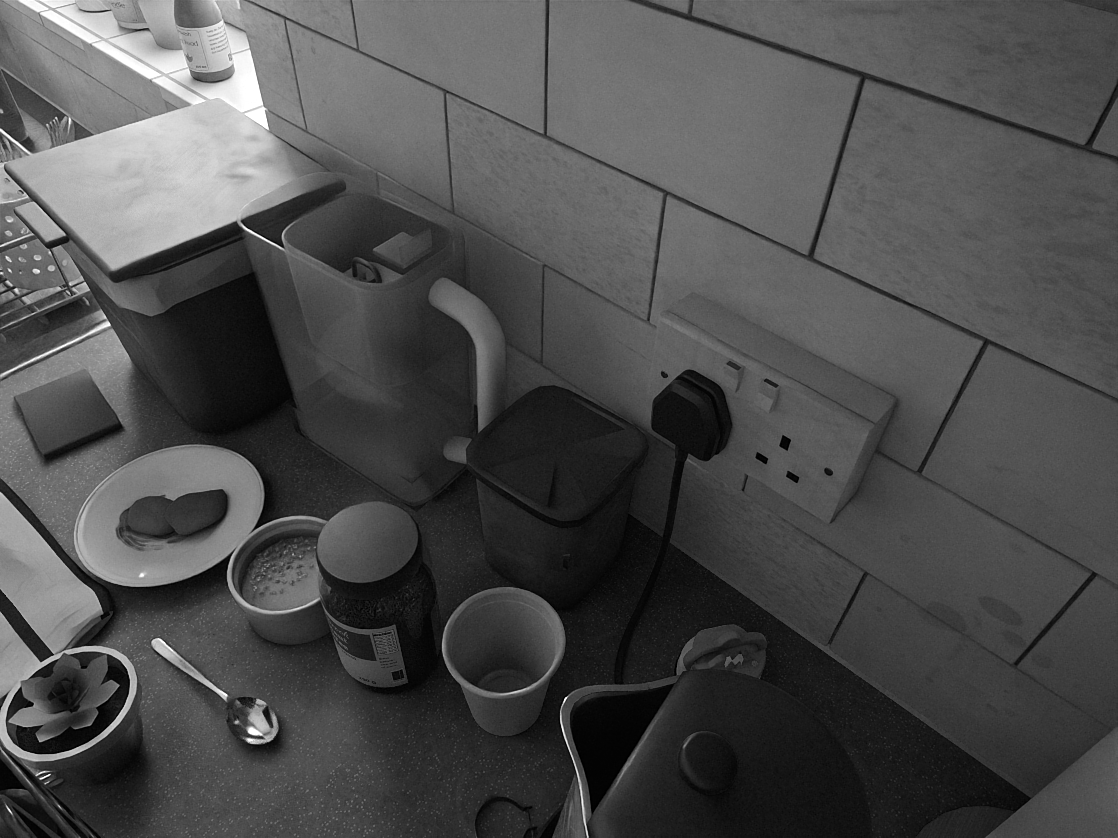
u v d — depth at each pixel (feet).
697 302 1.686
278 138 2.400
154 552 2.172
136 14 3.351
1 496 2.274
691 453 1.694
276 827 1.716
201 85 3.050
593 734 1.246
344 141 2.357
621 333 1.949
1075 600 1.465
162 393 2.567
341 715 1.892
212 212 2.105
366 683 1.876
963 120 1.175
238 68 3.168
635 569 2.202
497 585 2.154
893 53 1.194
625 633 2.041
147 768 1.793
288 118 2.511
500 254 2.122
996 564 1.544
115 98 3.430
